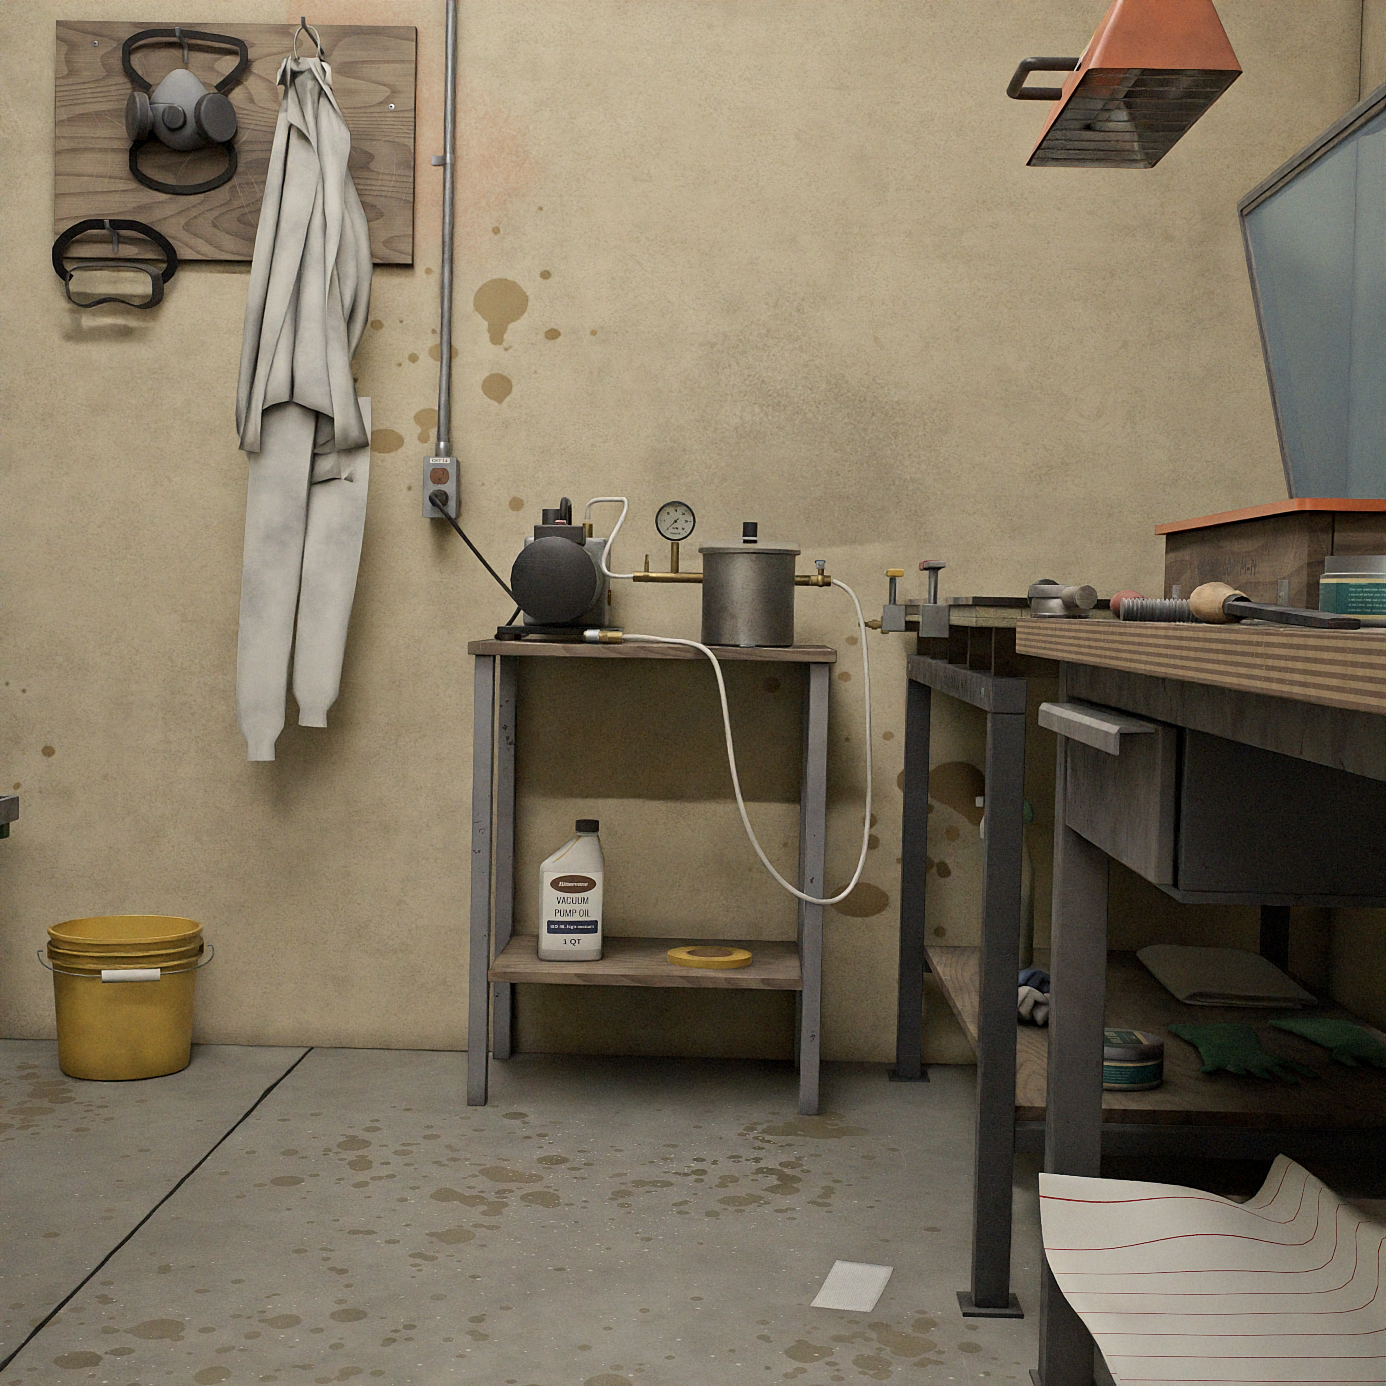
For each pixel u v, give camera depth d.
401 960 3.527
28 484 3.504
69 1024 3.270
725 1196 2.701
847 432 3.472
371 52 3.441
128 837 3.528
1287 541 1.536
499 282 3.472
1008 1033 2.259
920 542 3.477
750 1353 2.135
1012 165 3.446
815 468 3.475
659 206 3.461
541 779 3.508
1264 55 3.430
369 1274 2.357
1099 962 2.018
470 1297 2.287
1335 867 1.548
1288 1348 1.637
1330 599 1.395
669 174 3.459
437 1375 2.055
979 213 3.451
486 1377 2.053
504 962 3.217
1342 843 1.547
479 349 3.478
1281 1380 1.569
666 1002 3.521
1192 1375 1.575
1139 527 3.468
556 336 3.474
